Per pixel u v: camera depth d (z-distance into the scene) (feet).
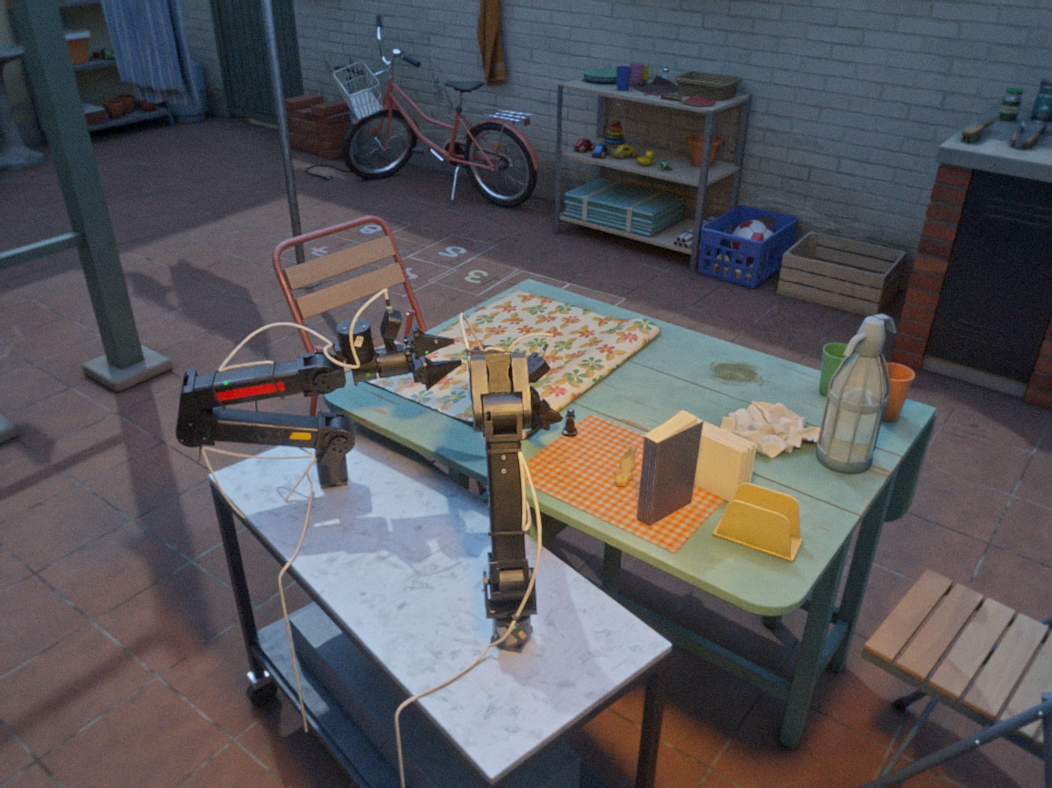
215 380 5.249
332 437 5.567
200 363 11.624
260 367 5.356
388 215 16.551
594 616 4.791
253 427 5.416
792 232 14.355
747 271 14.364
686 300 13.451
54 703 6.930
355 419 6.100
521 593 4.462
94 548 8.490
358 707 5.753
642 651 4.581
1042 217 10.049
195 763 6.484
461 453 5.680
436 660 4.516
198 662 7.298
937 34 12.128
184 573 8.205
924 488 9.439
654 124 15.318
